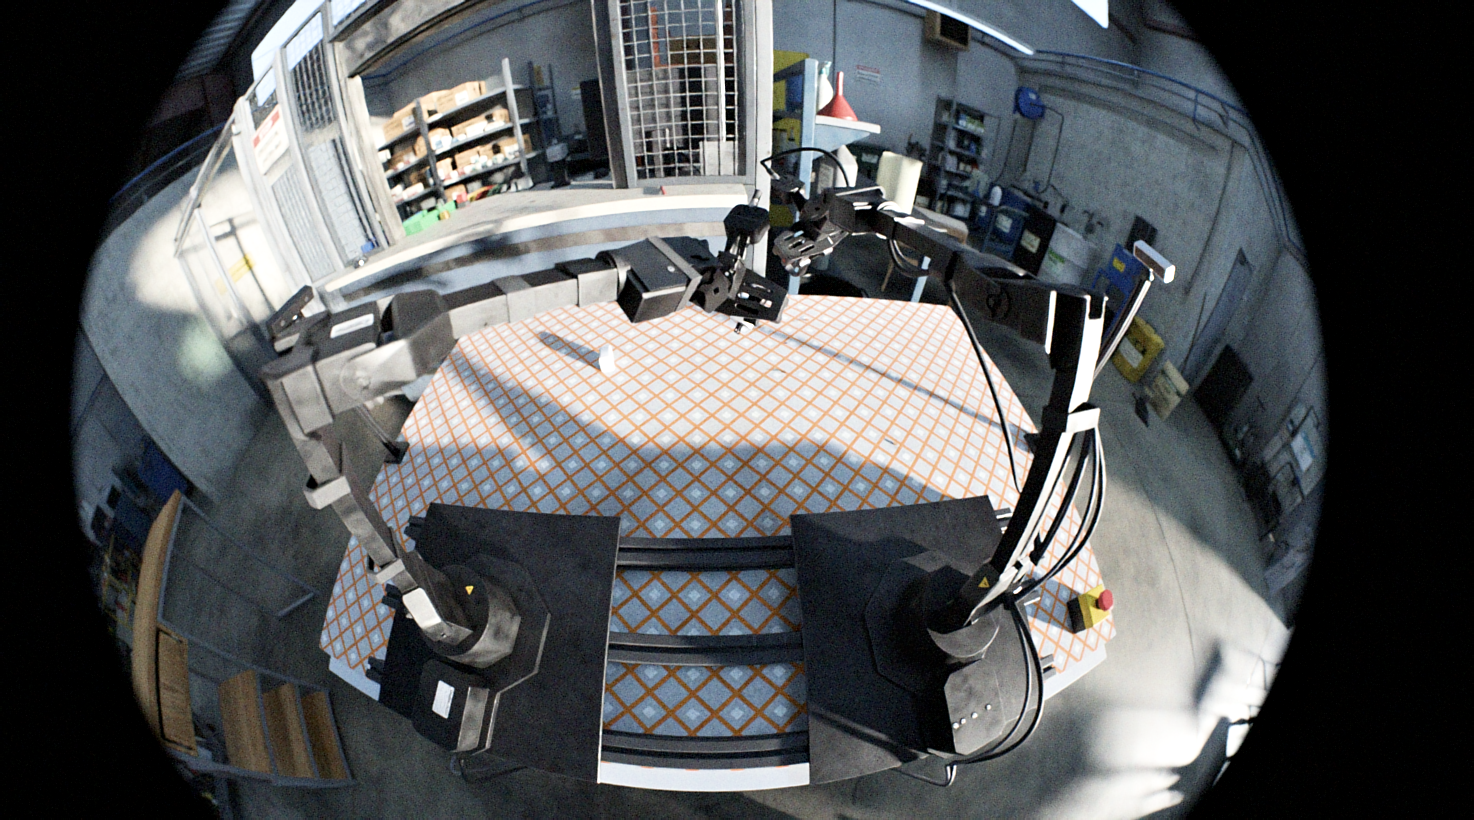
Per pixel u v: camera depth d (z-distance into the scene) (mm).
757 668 400
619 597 474
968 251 246
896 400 707
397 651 344
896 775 654
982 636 283
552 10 2233
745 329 886
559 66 2921
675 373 785
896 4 1918
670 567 489
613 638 400
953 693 265
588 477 615
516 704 325
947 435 637
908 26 2139
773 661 374
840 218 364
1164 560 764
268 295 1835
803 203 483
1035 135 2405
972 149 3039
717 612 457
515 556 468
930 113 3075
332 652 338
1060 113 1769
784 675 391
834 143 1002
